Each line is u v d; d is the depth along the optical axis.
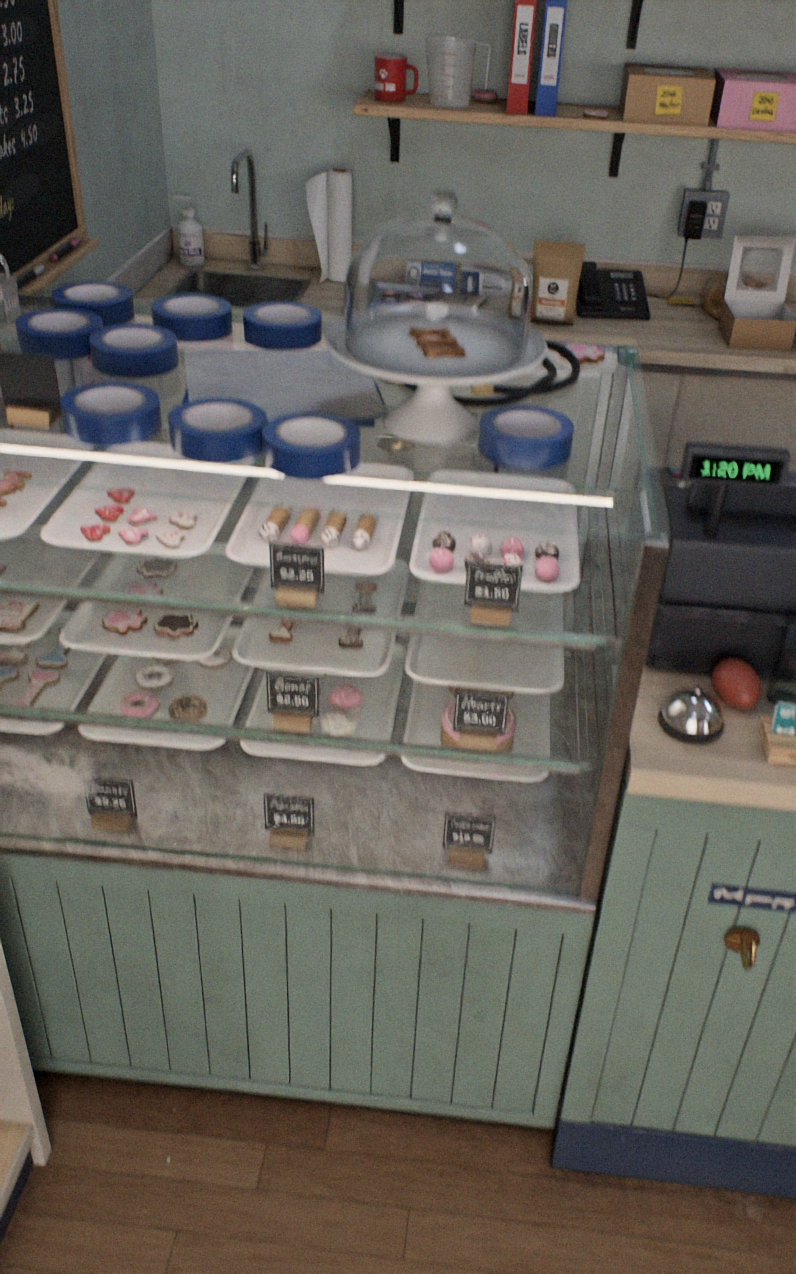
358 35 2.865
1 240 2.119
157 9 2.881
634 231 3.064
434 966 1.690
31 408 1.390
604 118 2.712
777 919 1.536
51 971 1.788
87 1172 1.886
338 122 2.986
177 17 2.886
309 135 3.012
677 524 1.501
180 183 3.117
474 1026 1.761
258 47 2.905
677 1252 1.817
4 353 1.361
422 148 3.000
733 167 2.949
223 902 1.656
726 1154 1.849
